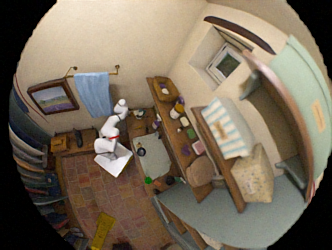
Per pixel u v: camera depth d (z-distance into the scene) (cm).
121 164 94.7
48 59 20.8
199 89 68.3
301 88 7.7
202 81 64.3
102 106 70.4
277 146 26.5
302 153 9.2
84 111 87.2
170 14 42.8
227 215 23.0
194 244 26.7
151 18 42.1
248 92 33.5
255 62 16.4
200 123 38.4
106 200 97.1
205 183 49.6
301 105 8.4
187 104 82.9
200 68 83.3
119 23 36.7
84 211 62.0
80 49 36.0
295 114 9.6
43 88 28.3
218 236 13.6
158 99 79.6
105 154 56.9
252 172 22.0
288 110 13.0
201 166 54.6
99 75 46.1
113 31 39.7
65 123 80.6
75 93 61.7
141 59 71.3
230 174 28.8
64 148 73.4
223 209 28.3
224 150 32.4
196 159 58.8
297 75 7.8
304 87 6.7
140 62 73.6
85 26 25.3
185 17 47.3
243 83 39.9
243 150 25.1
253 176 21.5
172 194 72.1
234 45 54.4
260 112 34.4
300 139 9.7
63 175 75.4
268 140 31.1
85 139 106.0
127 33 45.8
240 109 44.1
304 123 7.3
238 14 25.7
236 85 43.7
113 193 110.9
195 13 44.9
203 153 68.2
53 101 44.6
